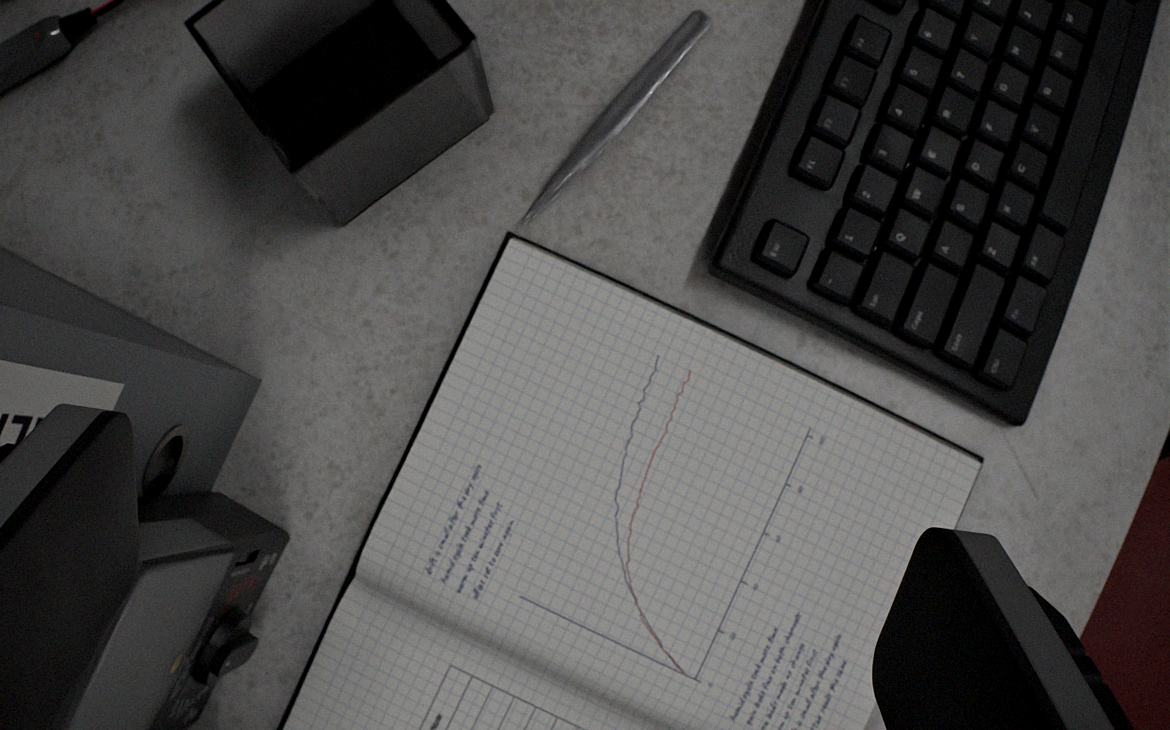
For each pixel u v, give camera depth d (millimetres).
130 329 326
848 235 359
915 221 359
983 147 358
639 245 392
